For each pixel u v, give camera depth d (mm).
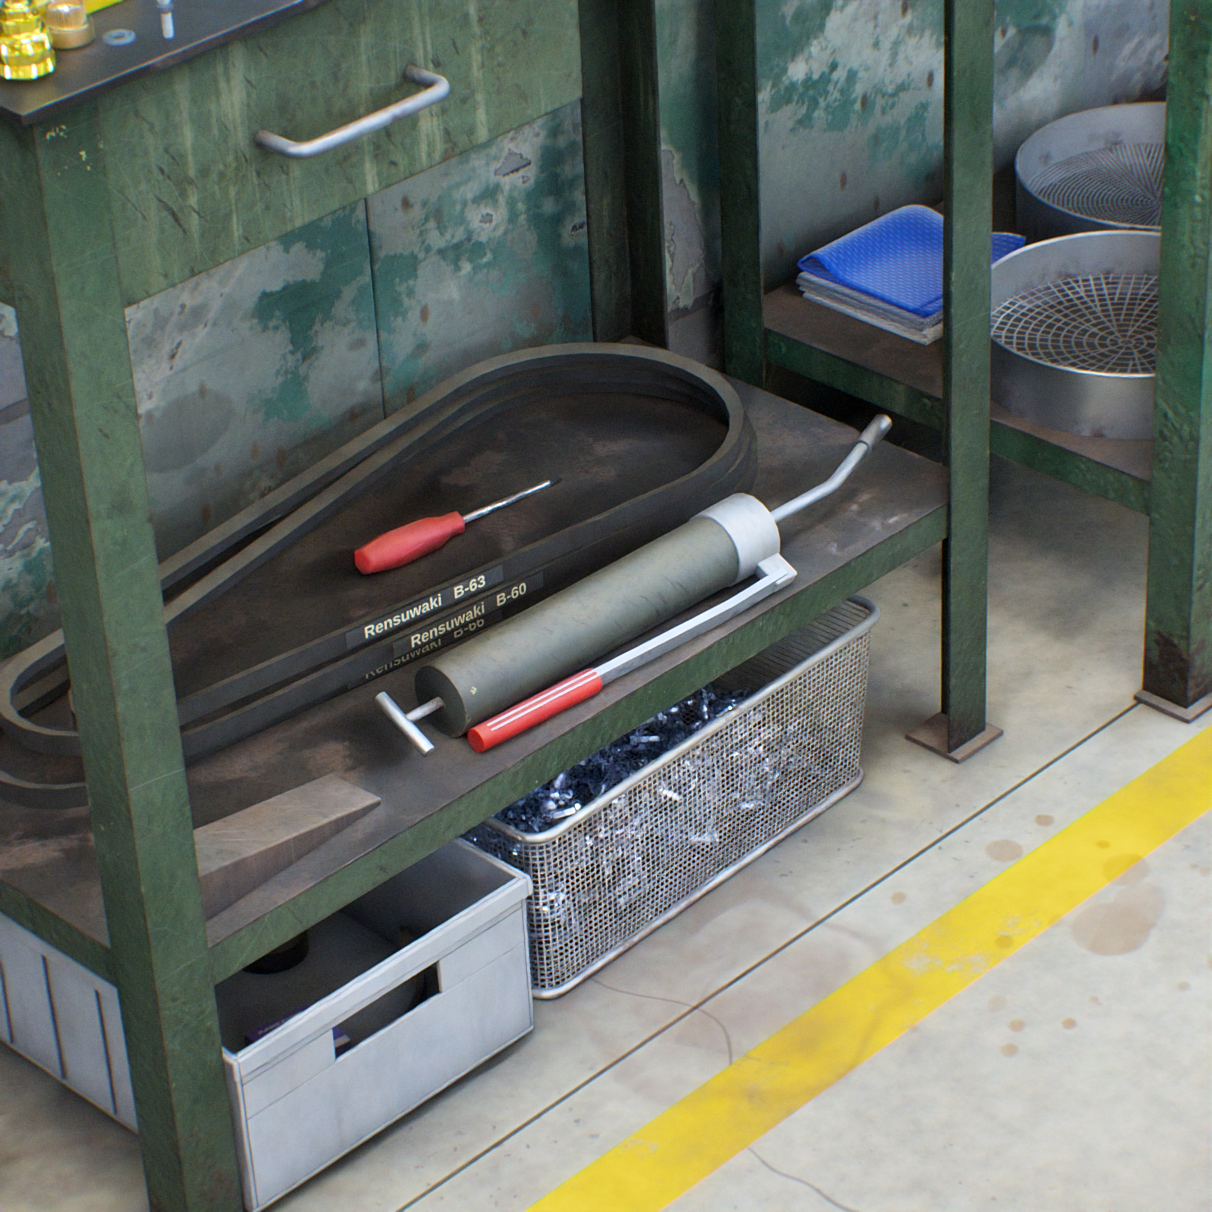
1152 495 2859
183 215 2090
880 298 3089
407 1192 2484
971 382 2731
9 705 2502
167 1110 2367
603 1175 2489
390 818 2448
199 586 2653
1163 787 2849
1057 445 2918
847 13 3165
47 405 2098
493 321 2972
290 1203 2480
